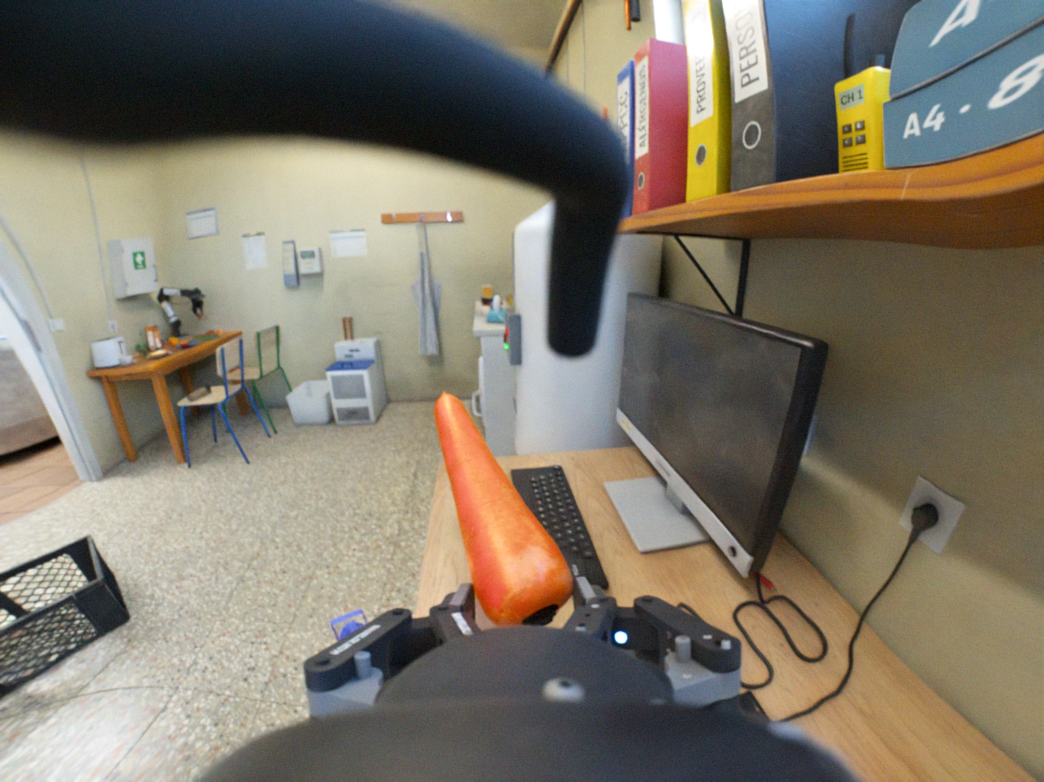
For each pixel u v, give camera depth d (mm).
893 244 403
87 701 743
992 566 272
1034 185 120
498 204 2843
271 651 1017
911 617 347
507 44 2418
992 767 260
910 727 276
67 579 1077
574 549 615
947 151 143
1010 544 261
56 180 1493
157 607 1052
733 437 484
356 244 2787
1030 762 269
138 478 1872
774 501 411
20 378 1900
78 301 1659
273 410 3046
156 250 2406
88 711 725
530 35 2288
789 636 422
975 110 131
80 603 844
